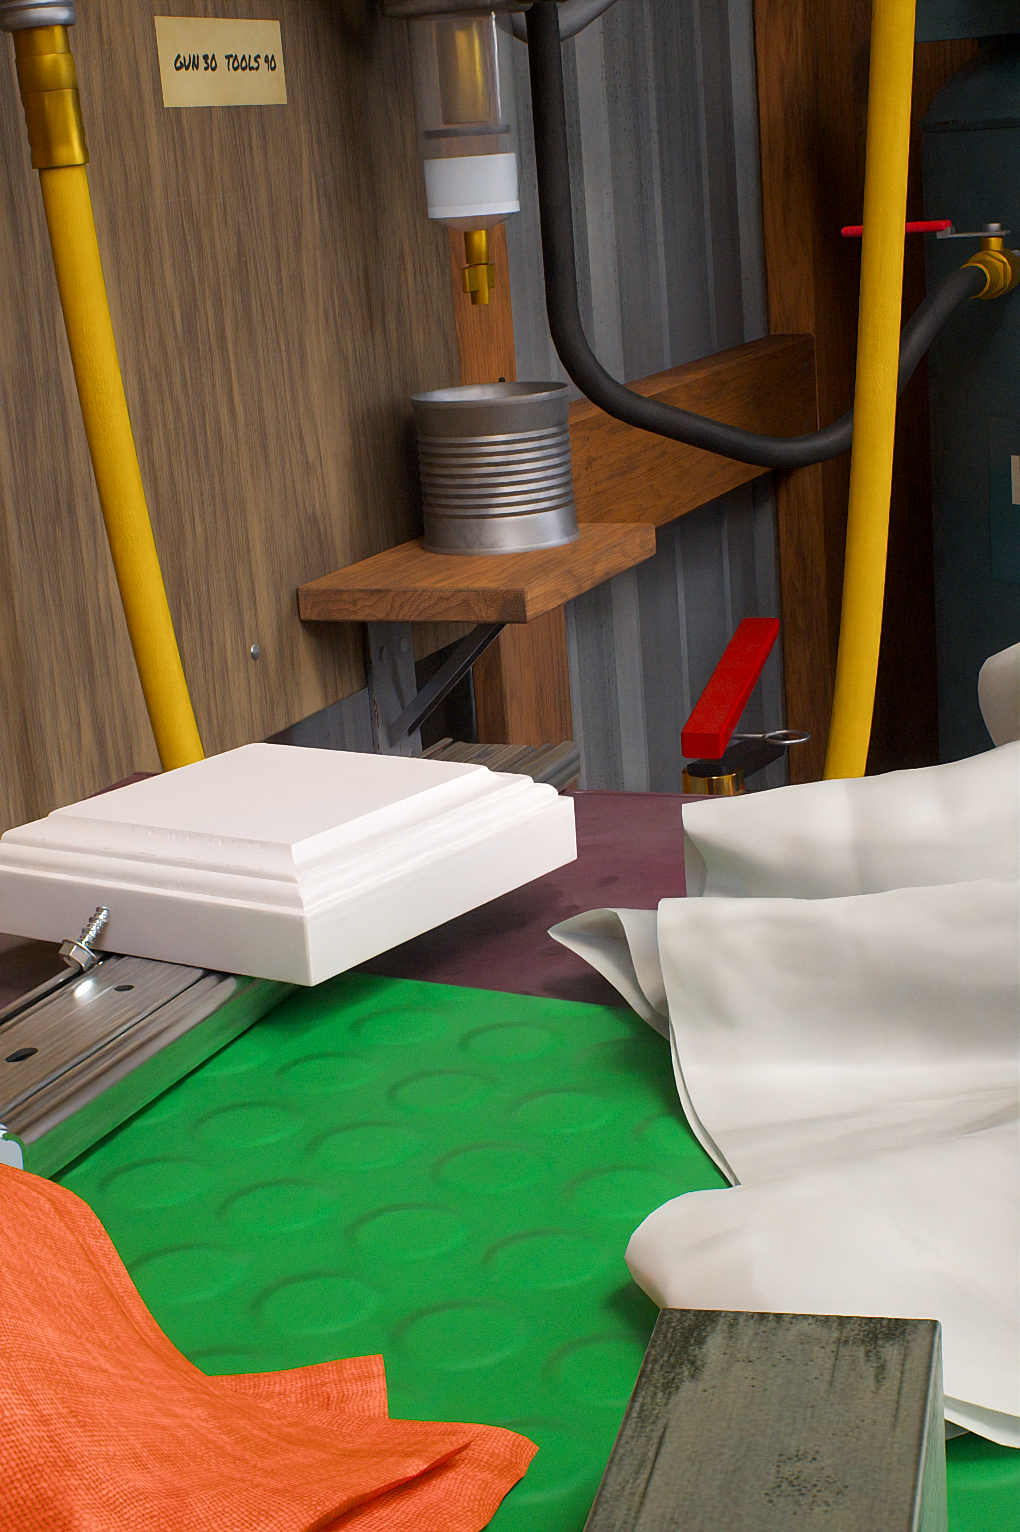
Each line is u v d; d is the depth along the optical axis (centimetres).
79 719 87.3
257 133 97.8
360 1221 40.5
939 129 142.0
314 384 103.1
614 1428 33.4
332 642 105.5
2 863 53.1
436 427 105.8
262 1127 44.8
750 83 175.3
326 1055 48.2
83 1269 34.0
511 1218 40.2
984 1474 31.5
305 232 101.9
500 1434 32.7
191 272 93.4
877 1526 24.5
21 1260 32.1
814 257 178.5
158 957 50.5
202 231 94.1
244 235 97.1
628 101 152.3
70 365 86.0
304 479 102.5
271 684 100.5
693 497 155.1
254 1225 40.7
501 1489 31.5
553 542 106.9
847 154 185.9
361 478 107.5
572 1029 48.6
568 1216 40.1
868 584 88.8
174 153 92.0
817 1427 26.4
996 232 129.6
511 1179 41.7
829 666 186.3
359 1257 39.2
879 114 85.2
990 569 144.1
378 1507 30.3
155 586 81.9
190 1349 36.6
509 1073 46.5
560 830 55.5
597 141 149.2
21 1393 28.6
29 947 57.6
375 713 108.9
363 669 108.3
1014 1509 30.7
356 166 106.0
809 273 178.2
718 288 170.0
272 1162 43.2
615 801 66.4
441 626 115.9
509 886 53.9
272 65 98.6
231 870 49.6
